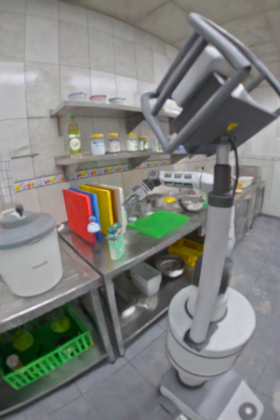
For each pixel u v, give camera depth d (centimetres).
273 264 194.8
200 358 48.5
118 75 136.0
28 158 108.3
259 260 208.1
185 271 179.6
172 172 91.2
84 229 108.2
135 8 103.6
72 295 71.1
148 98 33.9
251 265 201.5
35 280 64.3
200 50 19.4
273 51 142.1
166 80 32.3
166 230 117.2
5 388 68.5
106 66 126.6
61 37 96.5
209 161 268.4
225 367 49.4
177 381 76.4
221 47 16.1
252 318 53.0
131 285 166.4
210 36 16.4
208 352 46.1
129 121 150.2
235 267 203.3
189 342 48.5
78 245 108.6
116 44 125.7
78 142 107.6
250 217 256.8
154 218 139.0
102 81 128.4
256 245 243.4
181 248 220.3
